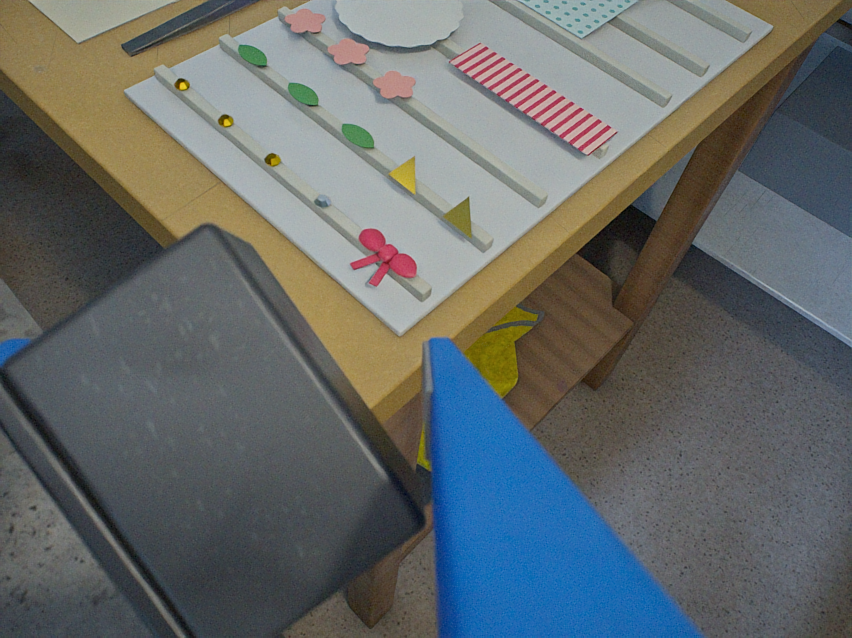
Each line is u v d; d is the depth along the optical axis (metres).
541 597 0.069
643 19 0.425
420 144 0.348
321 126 0.348
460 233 0.316
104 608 0.186
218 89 0.358
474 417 0.101
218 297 0.107
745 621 1.013
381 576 0.740
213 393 0.107
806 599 1.038
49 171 1.370
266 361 0.108
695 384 1.227
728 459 1.153
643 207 1.128
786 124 1.084
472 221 0.314
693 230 0.848
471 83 0.378
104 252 1.275
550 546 0.076
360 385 0.276
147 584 0.107
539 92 0.366
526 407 0.929
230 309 0.107
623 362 1.240
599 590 0.070
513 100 0.360
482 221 0.323
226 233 0.112
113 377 0.106
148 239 1.300
